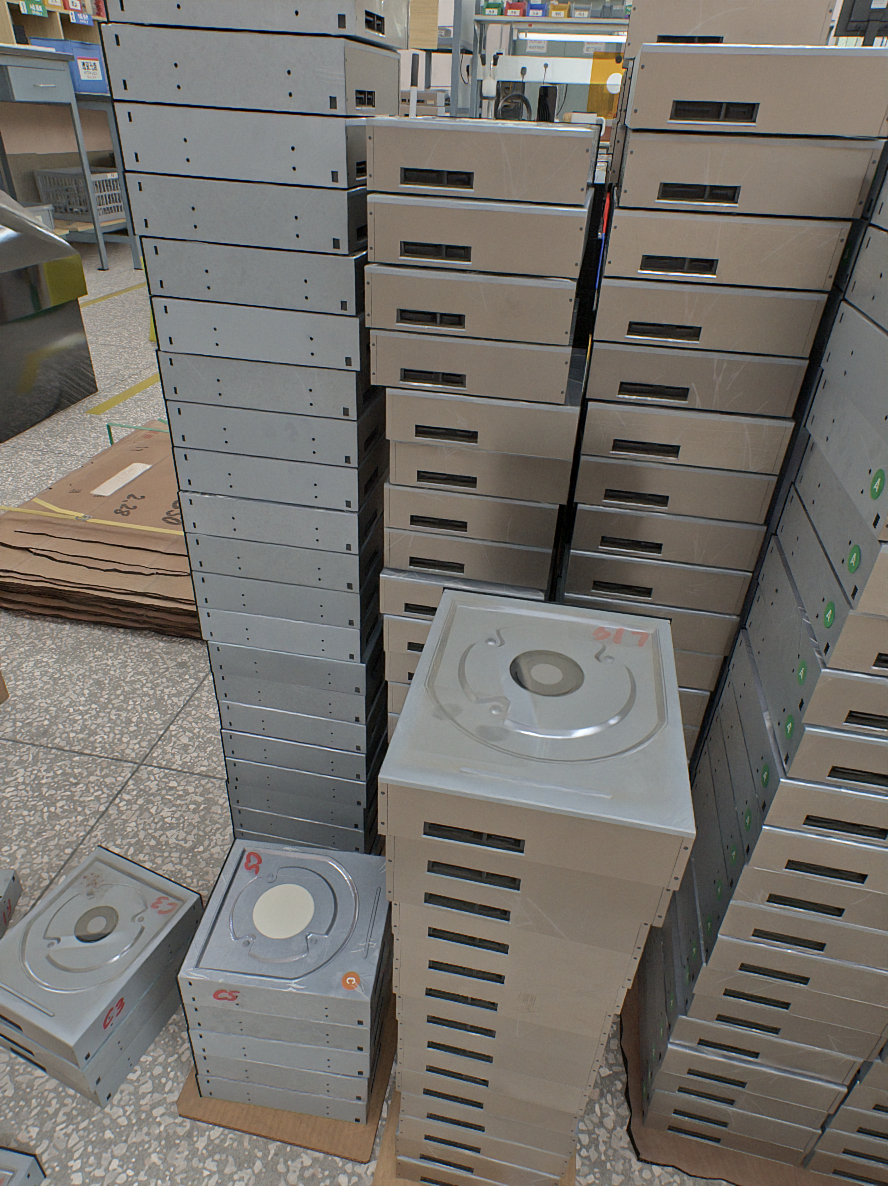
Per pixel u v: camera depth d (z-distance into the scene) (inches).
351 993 25.40
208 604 29.44
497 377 21.37
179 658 53.38
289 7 19.01
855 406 16.86
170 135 21.07
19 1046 29.96
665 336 20.77
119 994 28.86
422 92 105.03
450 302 20.42
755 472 22.19
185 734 47.08
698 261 19.86
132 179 21.85
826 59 16.85
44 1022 27.76
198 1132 29.35
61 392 92.39
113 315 132.99
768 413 21.25
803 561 19.63
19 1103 30.00
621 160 24.32
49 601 55.92
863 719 17.70
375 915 27.82
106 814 41.69
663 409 21.59
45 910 31.52
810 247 19.06
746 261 19.47
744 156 18.21
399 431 22.81
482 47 184.19
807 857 19.75
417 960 19.03
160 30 19.85
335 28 19.04
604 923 15.99
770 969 22.72
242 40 19.58
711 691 27.66
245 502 26.68
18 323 84.04
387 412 22.54
